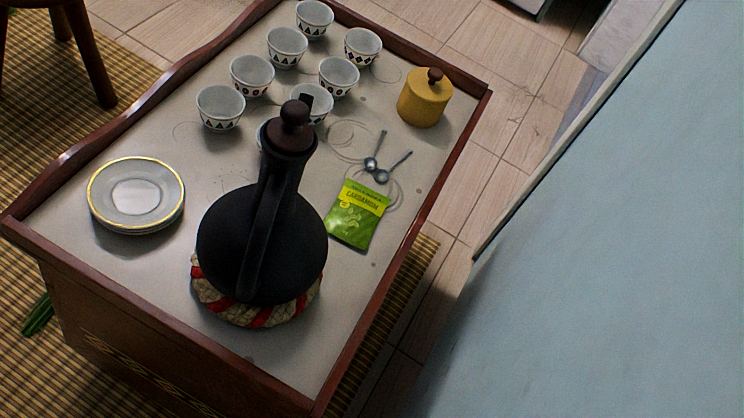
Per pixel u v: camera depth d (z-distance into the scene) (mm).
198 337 610
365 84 963
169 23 1566
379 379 1136
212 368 634
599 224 580
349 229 768
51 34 1422
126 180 712
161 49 1500
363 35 982
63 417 939
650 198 481
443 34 1886
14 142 1216
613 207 568
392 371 1151
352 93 941
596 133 879
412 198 843
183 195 706
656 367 312
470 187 1510
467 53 1861
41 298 1038
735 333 260
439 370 966
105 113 1326
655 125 595
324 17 995
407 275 1288
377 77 982
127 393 990
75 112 1305
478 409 602
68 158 689
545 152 1675
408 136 918
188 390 796
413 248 1337
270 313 648
